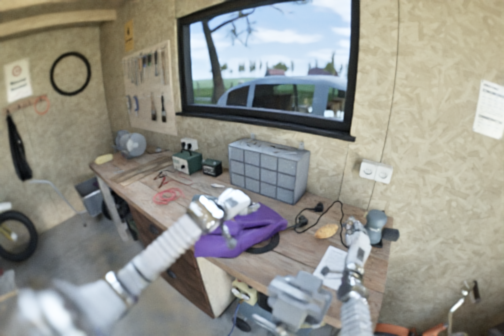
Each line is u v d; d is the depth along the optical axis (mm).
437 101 624
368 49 699
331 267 668
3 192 1281
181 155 1309
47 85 1540
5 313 59
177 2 1091
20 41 1028
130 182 1193
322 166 1027
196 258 931
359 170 926
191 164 1281
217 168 1267
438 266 827
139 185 1181
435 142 684
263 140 1164
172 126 1555
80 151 2142
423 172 755
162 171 1359
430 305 911
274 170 999
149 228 1045
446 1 429
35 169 1645
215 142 1382
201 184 1202
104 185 1608
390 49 651
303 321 486
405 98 696
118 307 261
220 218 471
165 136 1705
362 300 442
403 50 624
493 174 556
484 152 562
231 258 716
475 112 540
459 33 460
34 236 1406
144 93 1628
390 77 698
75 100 1913
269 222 859
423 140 712
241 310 1133
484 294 670
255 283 633
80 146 2127
